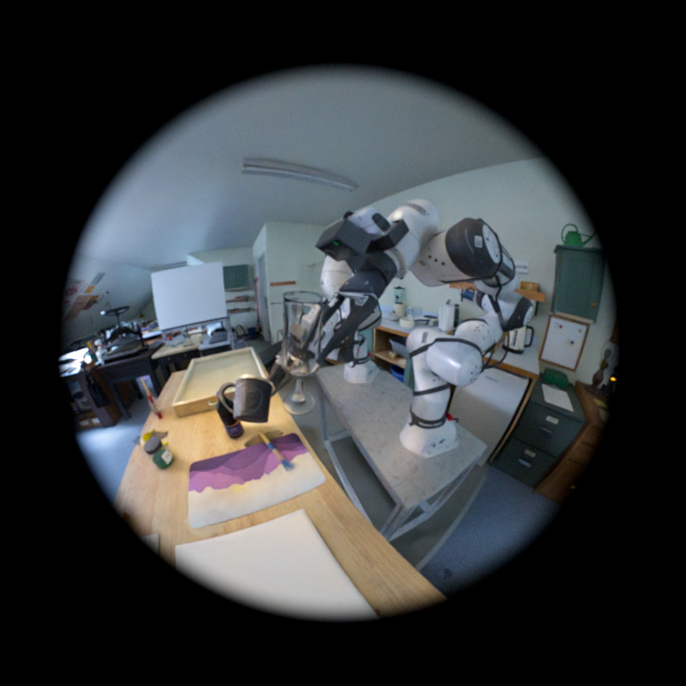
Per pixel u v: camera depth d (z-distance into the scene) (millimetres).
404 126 654
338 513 267
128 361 1164
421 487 367
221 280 2464
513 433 784
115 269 1973
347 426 678
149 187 742
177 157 603
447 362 361
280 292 3148
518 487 654
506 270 230
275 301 3142
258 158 964
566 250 519
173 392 643
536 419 650
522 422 733
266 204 1937
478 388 950
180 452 353
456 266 227
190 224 1863
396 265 248
